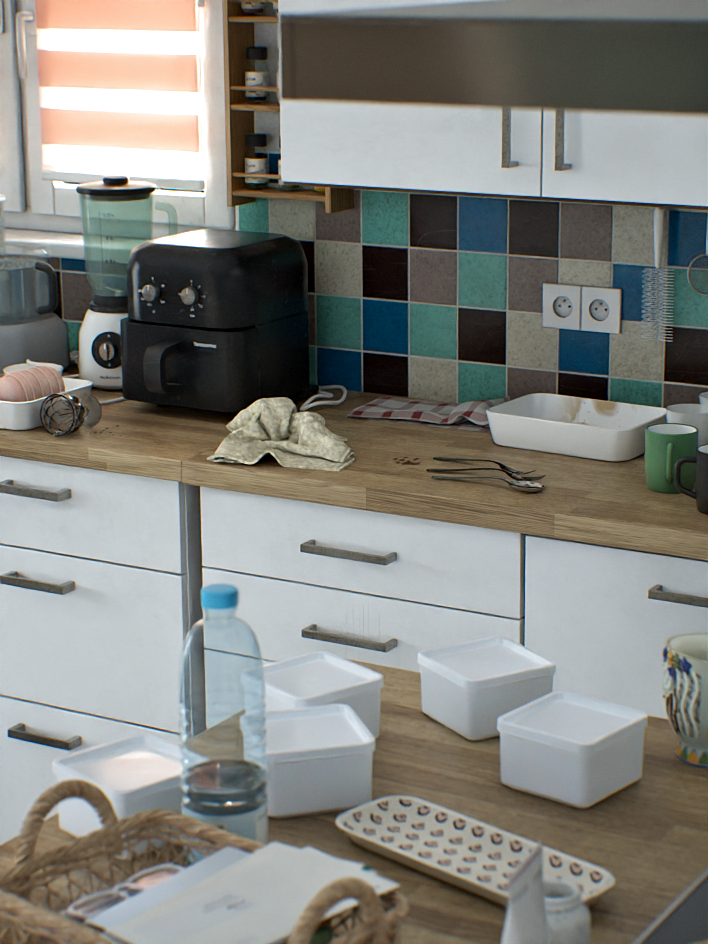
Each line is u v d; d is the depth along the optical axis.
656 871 2.000
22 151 4.446
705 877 1.977
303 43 1.511
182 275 3.802
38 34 4.316
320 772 2.118
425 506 3.346
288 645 3.564
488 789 2.193
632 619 3.227
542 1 1.730
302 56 1.514
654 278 3.694
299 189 4.055
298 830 2.096
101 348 4.066
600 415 3.722
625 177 3.349
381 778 2.223
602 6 1.606
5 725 3.930
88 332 4.101
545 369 3.881
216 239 3.907
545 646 3.314
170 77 4.177
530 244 3.841
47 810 1.835
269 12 4.018
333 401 3.958
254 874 1.786
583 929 1.780
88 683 3.806
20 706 3.901
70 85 4.303
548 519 3.240
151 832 1.928
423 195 3.930
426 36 1.461
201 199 4.227
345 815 2.080
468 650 2.416
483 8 1.588
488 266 3.893
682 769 2.242
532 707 2.224
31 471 3.767
